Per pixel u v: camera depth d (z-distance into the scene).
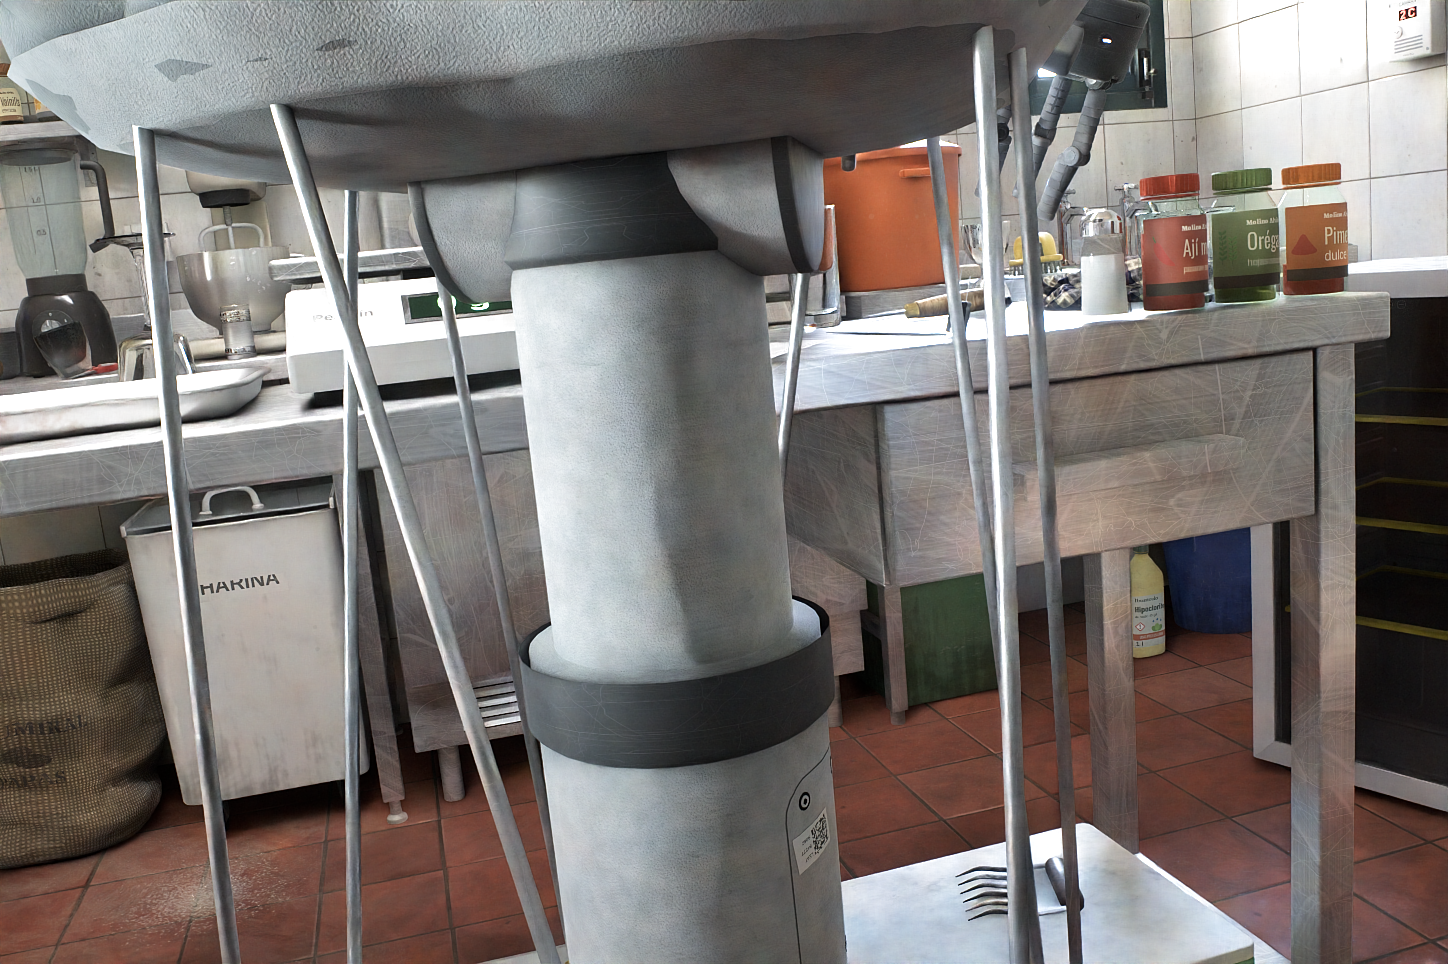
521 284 0.444
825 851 0.482
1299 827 1.126
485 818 2.231
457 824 2.216
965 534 0.956
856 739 2.437
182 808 2.403
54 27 0.334
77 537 2.535
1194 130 3.086
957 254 2.538
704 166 0.413
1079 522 0.982
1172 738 2.282
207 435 0.780
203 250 2.214
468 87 0.331
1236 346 0.972
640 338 0.426
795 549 2.340
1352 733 1.092
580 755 0.449
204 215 2.512
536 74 0.324
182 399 0.844
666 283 0.424
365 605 2.168
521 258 0.433
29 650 2.112
